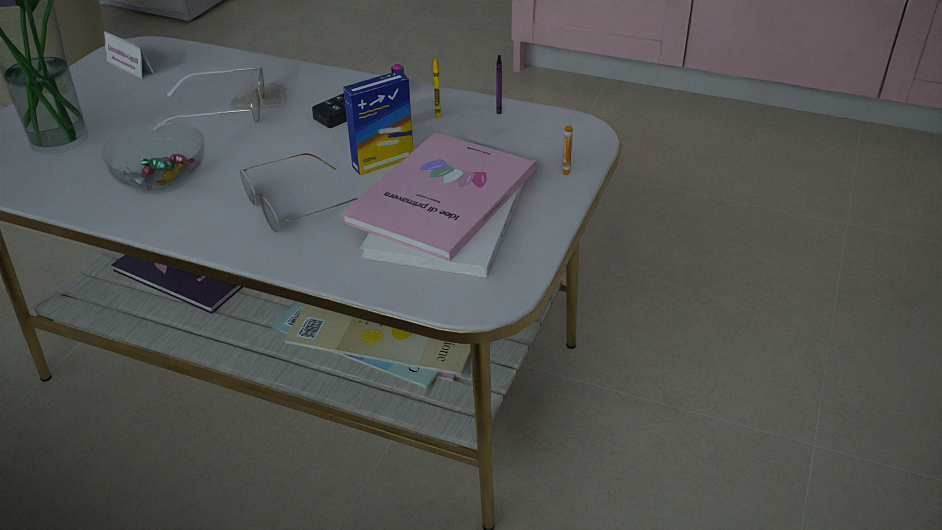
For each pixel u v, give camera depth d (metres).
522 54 2.326
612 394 1.476
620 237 1.796
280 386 1.304
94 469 1.380
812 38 1.985
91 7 2.174
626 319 1.612
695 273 1.706
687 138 2.075
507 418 1.441
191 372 1.345
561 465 1.367
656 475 1.349
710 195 1.900
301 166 1.245
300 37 2.525
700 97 2.219
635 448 1.389
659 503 1.311
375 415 1.257
